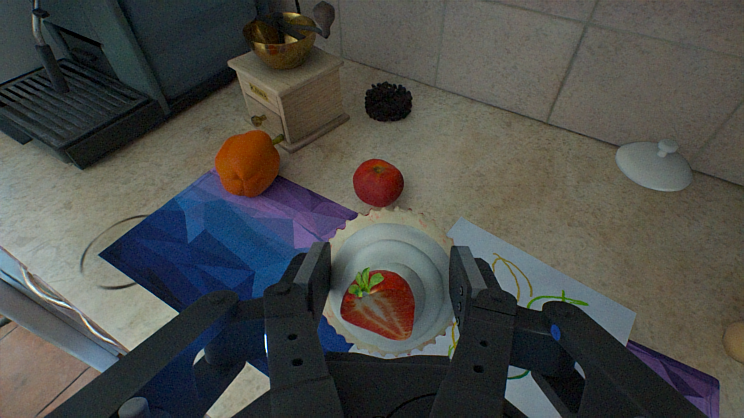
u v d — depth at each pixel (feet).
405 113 2.030
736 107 1.557
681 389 1.157
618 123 1.837
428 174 1.771
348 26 2.285
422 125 2.017
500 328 0.310
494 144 1.920
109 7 1.562
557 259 1.468
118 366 0.284
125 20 1.627
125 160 1.811
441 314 0.540
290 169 1.783
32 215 1.582
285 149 1.851
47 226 1.545
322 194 1.680
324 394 0.231
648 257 1.478
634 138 1.844
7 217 1.574
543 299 1.348
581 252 1.490
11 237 1.507
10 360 3.930
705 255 1.488
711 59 1.494
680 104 1.650
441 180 1.746
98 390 0.262
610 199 1.679
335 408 0.222
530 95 1.975
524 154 1.872
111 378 0.273
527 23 1.757
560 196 1.688
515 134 1.976
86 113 1.805
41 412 3.622
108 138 1.761
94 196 1.657
